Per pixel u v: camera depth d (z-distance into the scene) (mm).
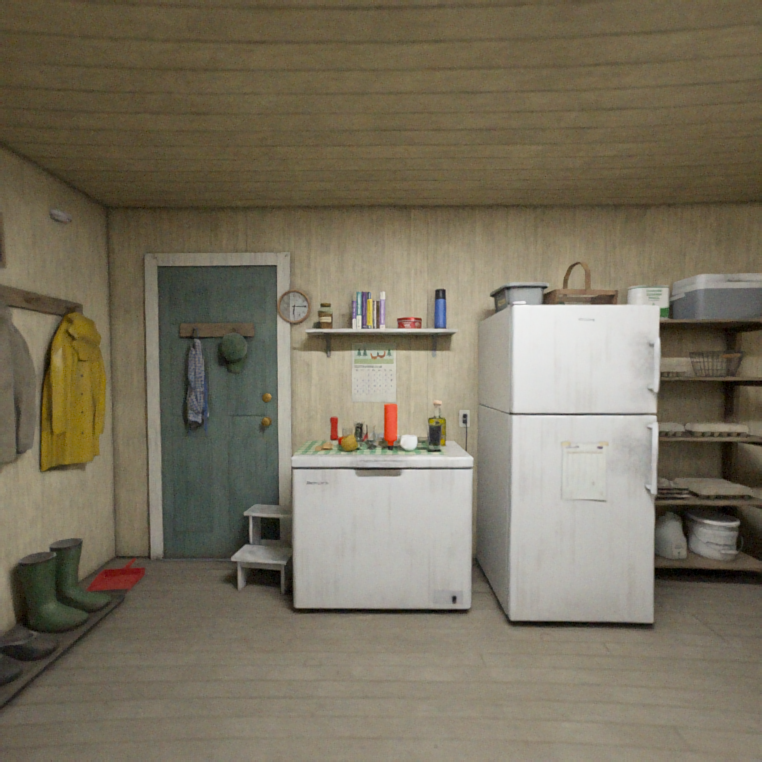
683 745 1419
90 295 2526
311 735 1422
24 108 1720
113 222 2684
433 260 2677
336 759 1337
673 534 2459
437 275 2680
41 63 1478
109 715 1523
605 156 2060
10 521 1999
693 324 2439
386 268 2681
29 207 2108
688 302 2444
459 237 2670
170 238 2685
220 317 2680
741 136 1928
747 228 2653
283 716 1499
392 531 2089
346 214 2670
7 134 1902
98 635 1966
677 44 1392
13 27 1339
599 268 2670
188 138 1890
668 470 2716
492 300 2683
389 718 1488
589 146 1966
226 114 1715
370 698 1577
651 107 1699
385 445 2373
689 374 2691
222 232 2681
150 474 2715
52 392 2124
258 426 2705
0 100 1677
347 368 2708
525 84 1545
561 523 1978
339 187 2391
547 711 1527
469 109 1685
